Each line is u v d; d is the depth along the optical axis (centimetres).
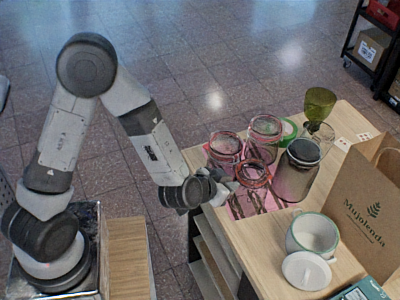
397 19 268.4
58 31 366.2
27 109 292.1
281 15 392.7
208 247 158.9
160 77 320.9
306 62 338.4
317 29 375.6
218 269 165.8
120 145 268.6
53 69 326.1
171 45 353.1
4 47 347.0
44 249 77.0
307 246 112.9
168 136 76.6
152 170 78.3
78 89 65.9
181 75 323.2
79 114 68.8
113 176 250.2
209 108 295.9
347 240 111.4
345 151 138.7
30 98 300.6
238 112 293.3
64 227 79.2
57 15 386.2
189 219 168.5
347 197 105.0
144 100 69.9
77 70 64.3
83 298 88.3
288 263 101.0
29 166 76.4
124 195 240.2
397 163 101.0
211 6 403.1
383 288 105.0
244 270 110.7
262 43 357.6
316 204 123.2
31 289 87.1
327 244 112.1
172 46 352.1
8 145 267.0
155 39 359.4
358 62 309.4
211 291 190.2
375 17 285.9
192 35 365.0
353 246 109.6
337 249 112.7
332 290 104.5
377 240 99.3
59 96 66.9
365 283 99.3
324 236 112.9
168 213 231.9
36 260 77.2
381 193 92.6
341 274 107.6
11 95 302.7
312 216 110.6
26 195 74.6
